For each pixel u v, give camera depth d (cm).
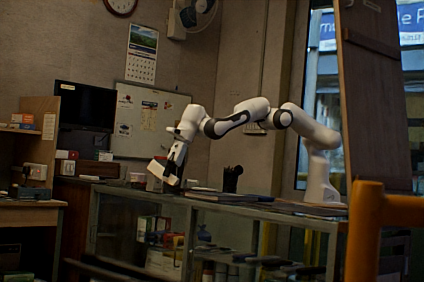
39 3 362.8
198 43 462.9
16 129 323.0
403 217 148.6
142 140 424.2
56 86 349.5
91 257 121.7
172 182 266.3
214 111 477.0
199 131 275.0
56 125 325.1
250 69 454.6
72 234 320.9
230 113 464.9
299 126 301.8
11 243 323.1
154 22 429.8
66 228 325.3
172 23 435.5
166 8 437.6
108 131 377.7
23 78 357.1
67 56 378.6
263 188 435.9
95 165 361.5
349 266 148.2
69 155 356.2
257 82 448.6
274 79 437.6
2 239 351.3
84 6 386.3
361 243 146.5
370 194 146.6
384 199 148.0
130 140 416.4
